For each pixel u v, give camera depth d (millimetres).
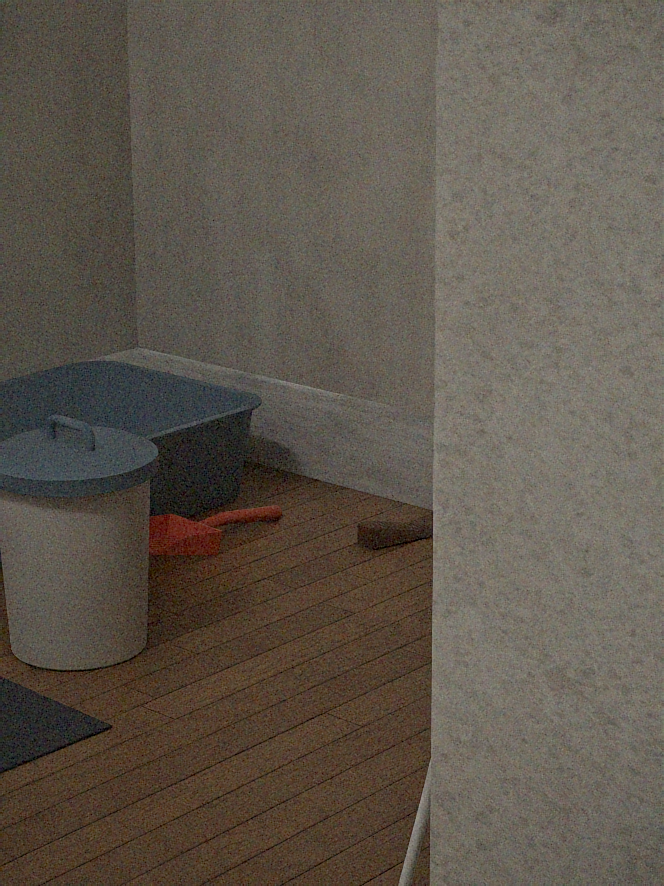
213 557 2815
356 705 2342
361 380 3048
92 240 3244
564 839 843
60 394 3204
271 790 2138
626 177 752
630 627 796
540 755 842
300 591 2689
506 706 848
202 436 2938
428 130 2859
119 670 2442
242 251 3155
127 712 2327
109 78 3207
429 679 2412
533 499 814
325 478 3131
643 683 798
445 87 798
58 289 3210
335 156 2985
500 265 800
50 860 1996
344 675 2424
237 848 2017
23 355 3181
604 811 825
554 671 827
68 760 2209
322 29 2948
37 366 3207
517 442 813
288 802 2111
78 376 3228
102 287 3279
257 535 2901
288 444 3168
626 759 812
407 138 2887
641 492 778
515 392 808
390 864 1985
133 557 2433
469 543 842
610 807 823
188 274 3246
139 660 2471
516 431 812
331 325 3064
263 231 3115
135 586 2449
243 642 2523
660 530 776
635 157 747
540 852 853
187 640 2531
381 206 2947
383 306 2987
